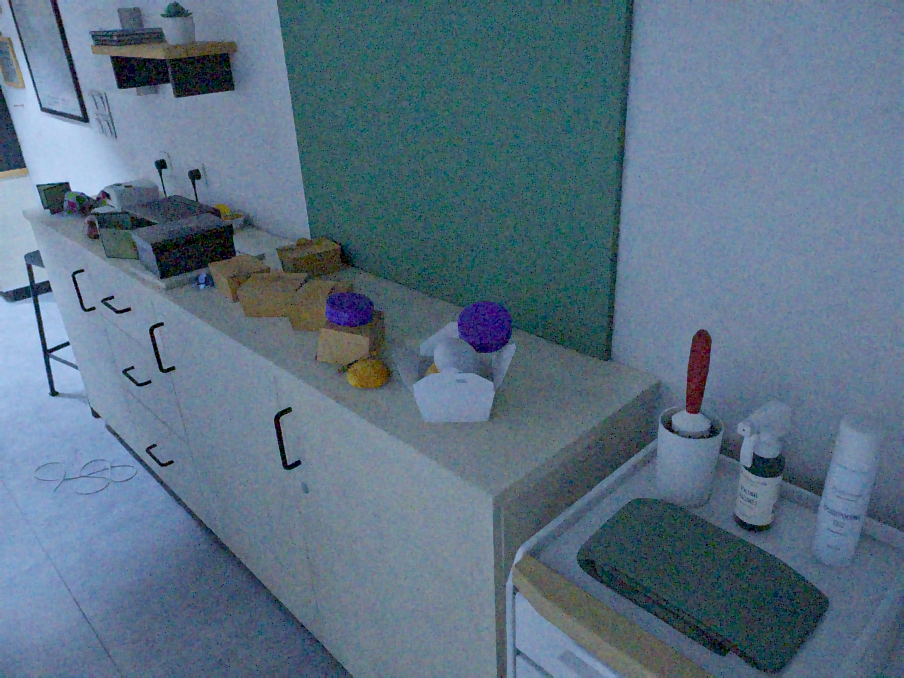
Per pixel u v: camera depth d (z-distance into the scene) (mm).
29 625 1920
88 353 2499
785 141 921
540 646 893
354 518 1317
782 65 891
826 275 941
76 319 2451
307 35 1568
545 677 912
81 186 3291
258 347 1381
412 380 1093
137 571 2085
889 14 792
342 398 1190
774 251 982
